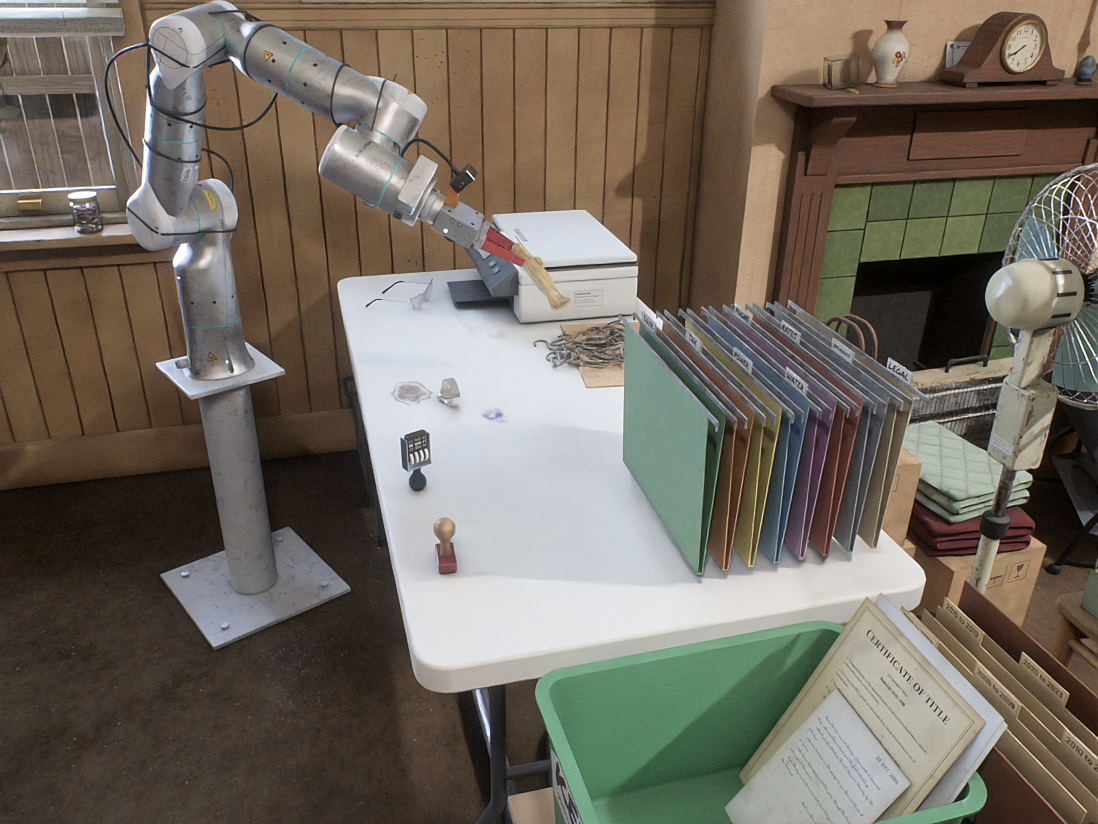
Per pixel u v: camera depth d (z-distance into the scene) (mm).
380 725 2001
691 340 1303
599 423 1676
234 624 2274
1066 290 1437
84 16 2310
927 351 3489
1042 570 2533
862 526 1306
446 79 2660
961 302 3282
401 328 2084
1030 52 2548
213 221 1961
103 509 2753
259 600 2359
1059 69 2599
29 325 2663
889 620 1069
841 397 1169
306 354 2918
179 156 1799
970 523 2090
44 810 1795
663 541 1343
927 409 2953
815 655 1159
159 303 2731
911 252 2922
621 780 1152
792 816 1068
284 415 2991
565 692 1071
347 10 2509
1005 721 1011
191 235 1938
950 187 2853
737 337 1333
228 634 2241
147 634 2256
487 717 1963
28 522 2687
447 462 1543
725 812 1142
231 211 1989
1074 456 2821
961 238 2948
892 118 2677
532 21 2645
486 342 2015
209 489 2861
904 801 979
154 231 1870
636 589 1242
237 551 2318
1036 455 1607
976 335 3226
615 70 2774
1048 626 2322
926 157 2754
